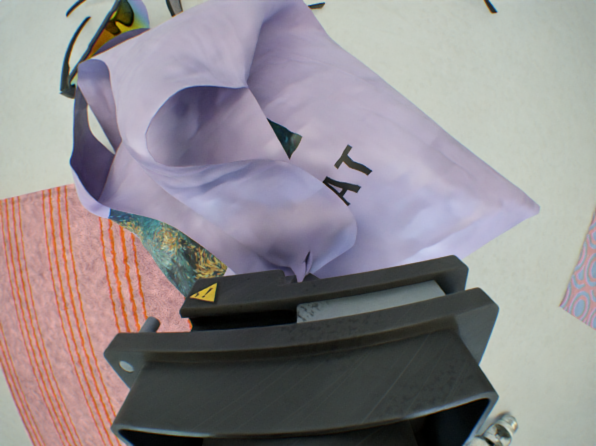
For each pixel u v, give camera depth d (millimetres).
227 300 70
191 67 79
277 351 52
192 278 168
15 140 223
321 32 165
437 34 220
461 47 221
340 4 218
